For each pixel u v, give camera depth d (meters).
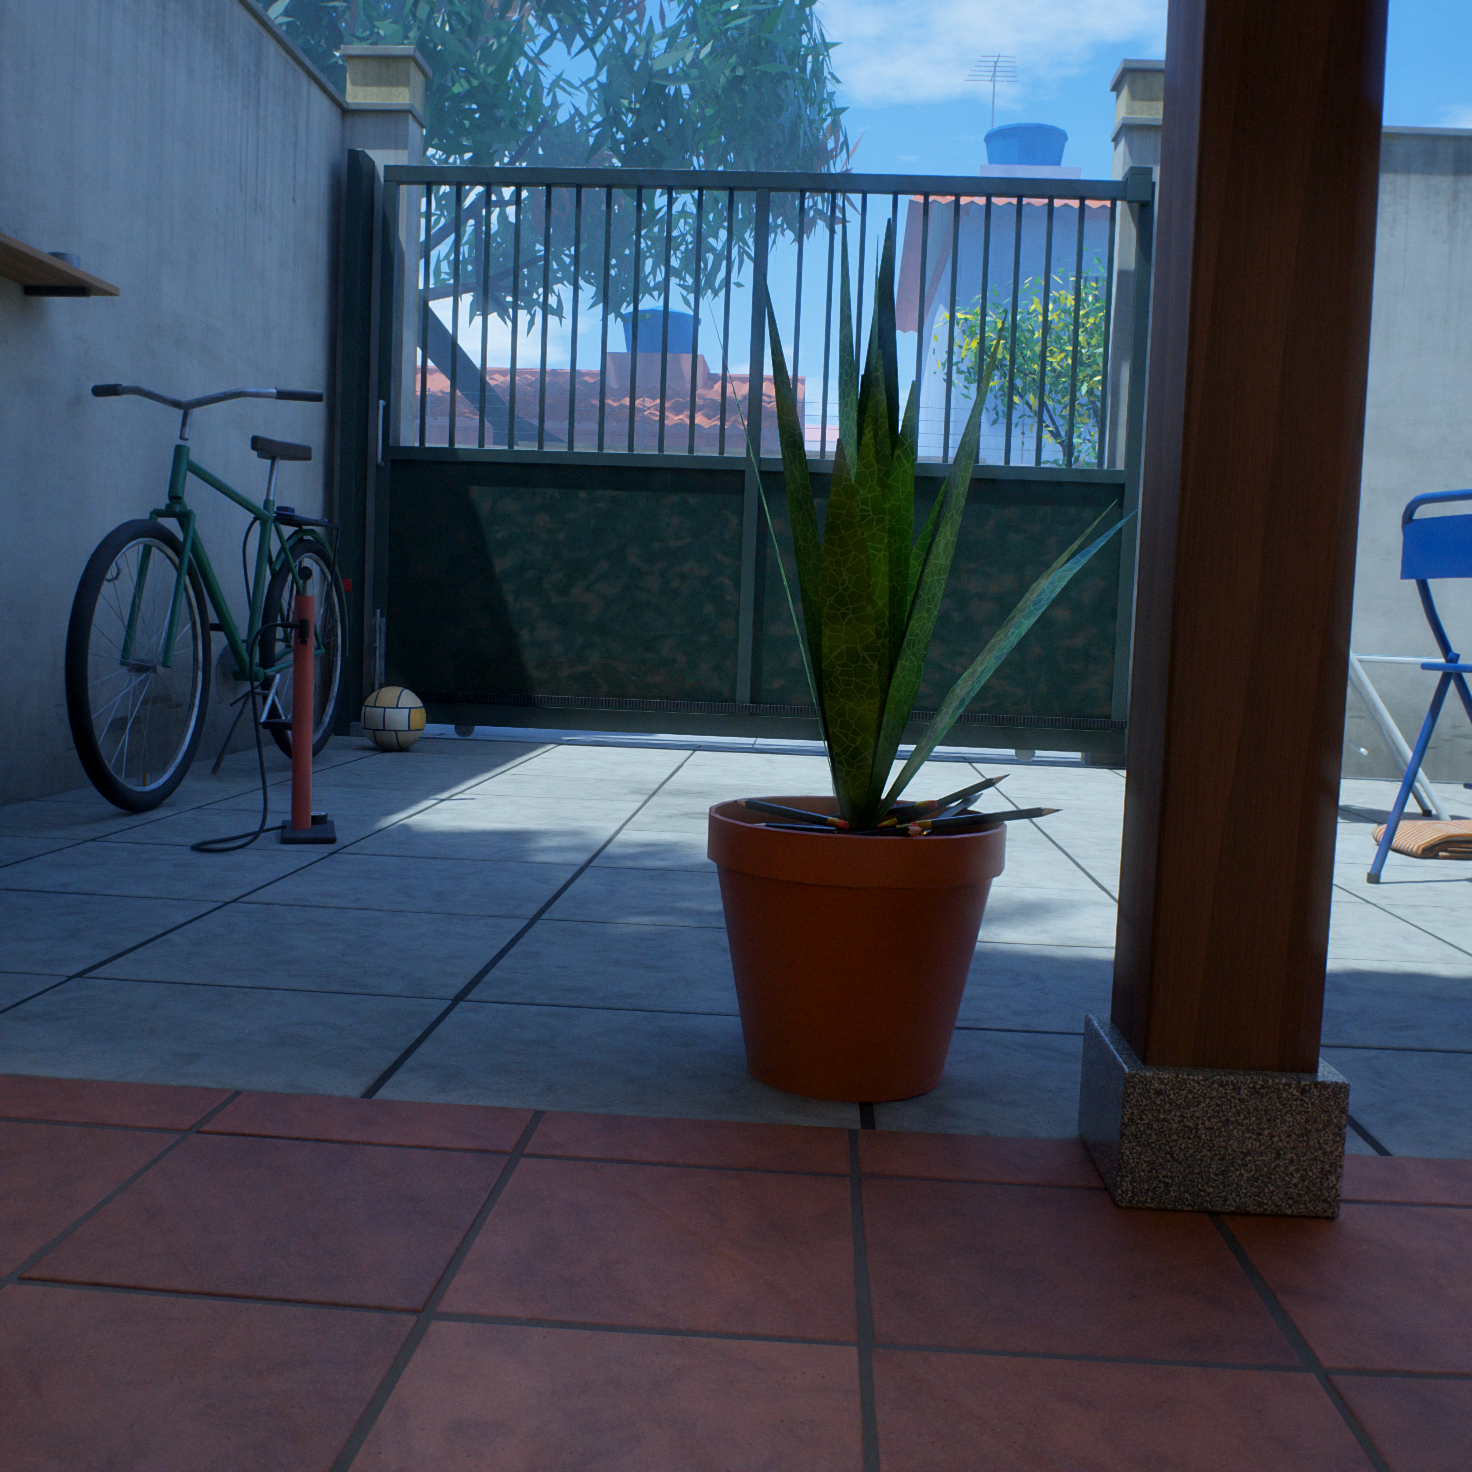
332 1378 0.902
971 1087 1.539
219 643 4.421
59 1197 1.157
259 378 4.634
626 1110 1.425
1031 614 1.605
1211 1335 1.005
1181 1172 1.216
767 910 1.456
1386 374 5.132
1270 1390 0.929
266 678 3.964
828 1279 1.072
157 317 3.901
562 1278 1.058
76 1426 0.835
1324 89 1.160
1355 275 1.170
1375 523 5.175
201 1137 1.300
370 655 5.435
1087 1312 1.034
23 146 3.200
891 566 1.503
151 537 3.225
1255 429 1.185
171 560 3.350
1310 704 1.199
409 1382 0.904
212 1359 0.918
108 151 3.584
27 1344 0.924
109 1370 0.898
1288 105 1.163
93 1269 1.033
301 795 3.003
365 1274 1.047
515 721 5.320
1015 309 5.112
